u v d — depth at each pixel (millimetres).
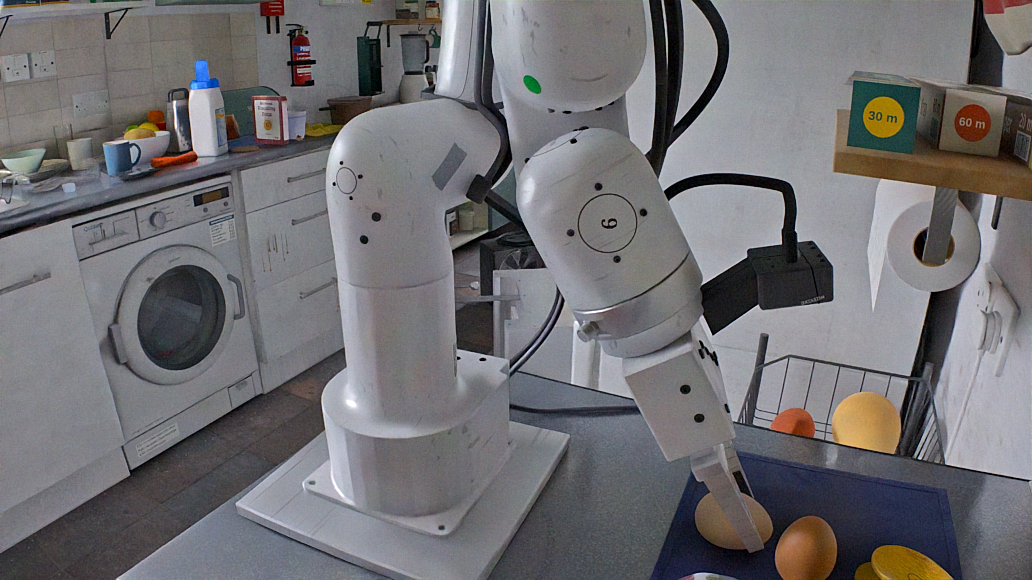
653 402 347
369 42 3254
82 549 1479
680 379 339
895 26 814
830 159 918
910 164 461
